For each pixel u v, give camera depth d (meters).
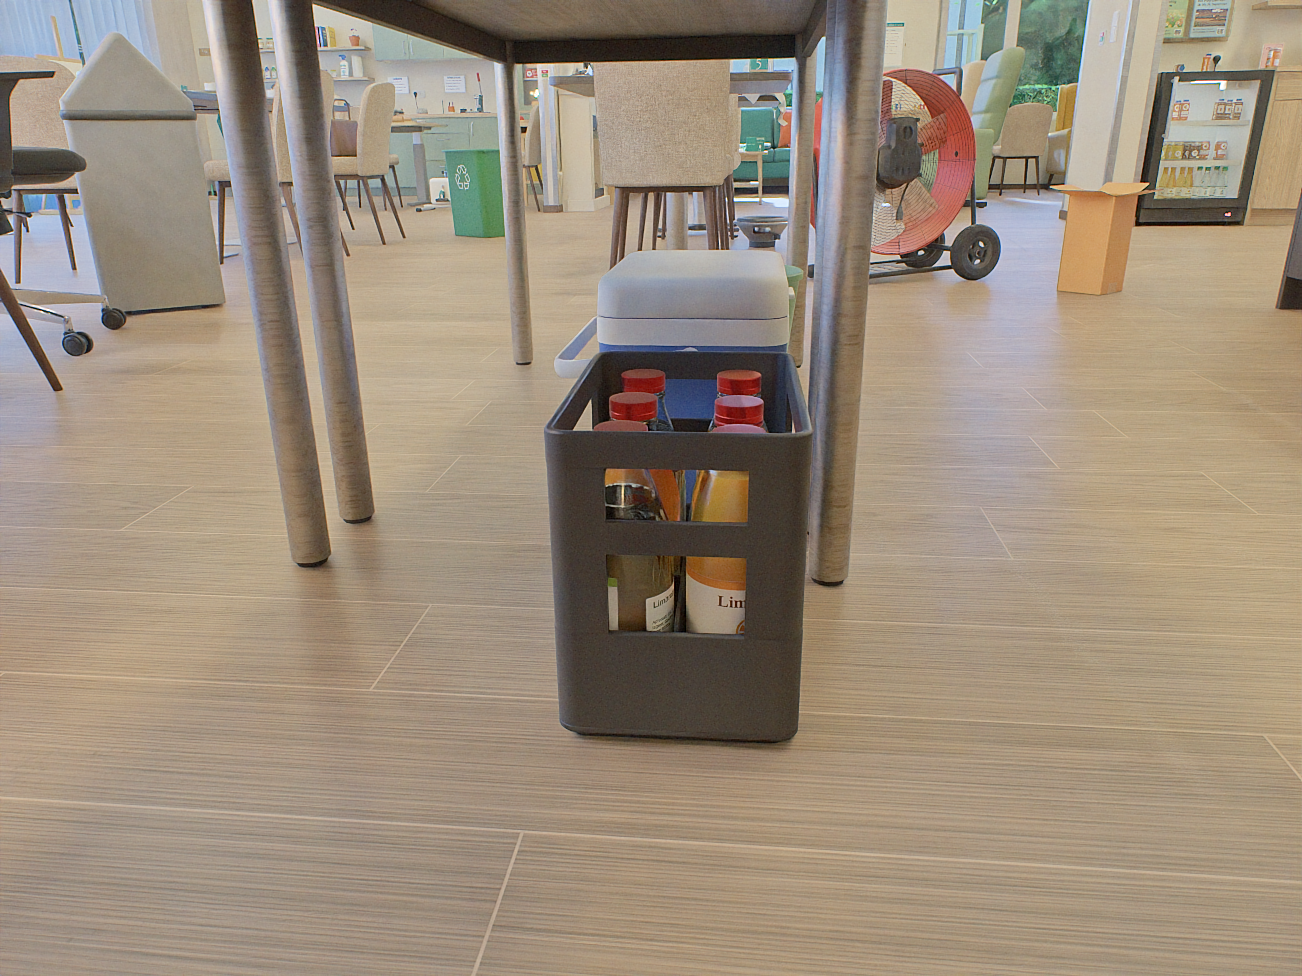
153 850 0.712
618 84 3.107
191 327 2.846
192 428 1.801
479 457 1.610
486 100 10.900
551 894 0.665
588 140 7.653
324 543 1.191
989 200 8.626
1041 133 9.150
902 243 3.678
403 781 0.786
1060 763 0.798
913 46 10.232
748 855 0.699
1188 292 3.261
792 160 2.066
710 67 3.062
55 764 0.813
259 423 1.829
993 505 1.368
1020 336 2.557
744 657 0.786
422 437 1.726
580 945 0.622
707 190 3.290
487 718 0.871
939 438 1.682
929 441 1.665
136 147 2.936
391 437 1.729
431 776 0.792
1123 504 1.365
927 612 1.058
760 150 8.295
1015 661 0.956
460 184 5.590
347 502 1.314
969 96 8.410
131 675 0.951
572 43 2.035
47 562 1.217
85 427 1.817
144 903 0.661
